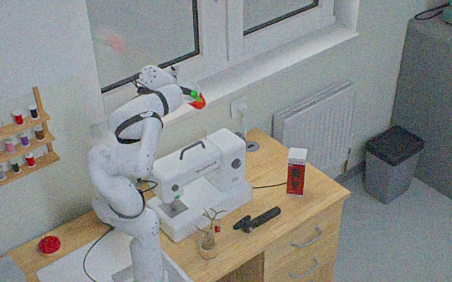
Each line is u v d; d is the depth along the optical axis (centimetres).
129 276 208.0
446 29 306.6
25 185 216.1
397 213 335.8
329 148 310.1
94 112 233.8
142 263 194.6
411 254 312.7
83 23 212.4
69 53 201.6
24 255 218.3
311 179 245.9
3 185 210.3
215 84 260.0
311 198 237.4
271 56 277.0
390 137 331.4
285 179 246.4
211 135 225.4
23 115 202.0
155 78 194.7
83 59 219.4
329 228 247.8
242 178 231.1
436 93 321.3
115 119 169.7
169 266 211.0
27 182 216.0
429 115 330.9
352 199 345.3
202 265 212.6
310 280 259.4
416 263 308.1
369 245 318.2
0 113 196.4
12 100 196.8
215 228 223.1
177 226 215.9
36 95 199.6
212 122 261.3
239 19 257.9
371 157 331.2
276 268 236.9
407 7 311.4
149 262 194.7
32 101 201.6
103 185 166.1
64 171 224.0
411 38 319.7
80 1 207.6
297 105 284.8
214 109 258.2
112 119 170.1
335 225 249.8
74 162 224.9
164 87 193.4
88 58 220.5
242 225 223.8
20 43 189.1
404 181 340.0
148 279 199.4
